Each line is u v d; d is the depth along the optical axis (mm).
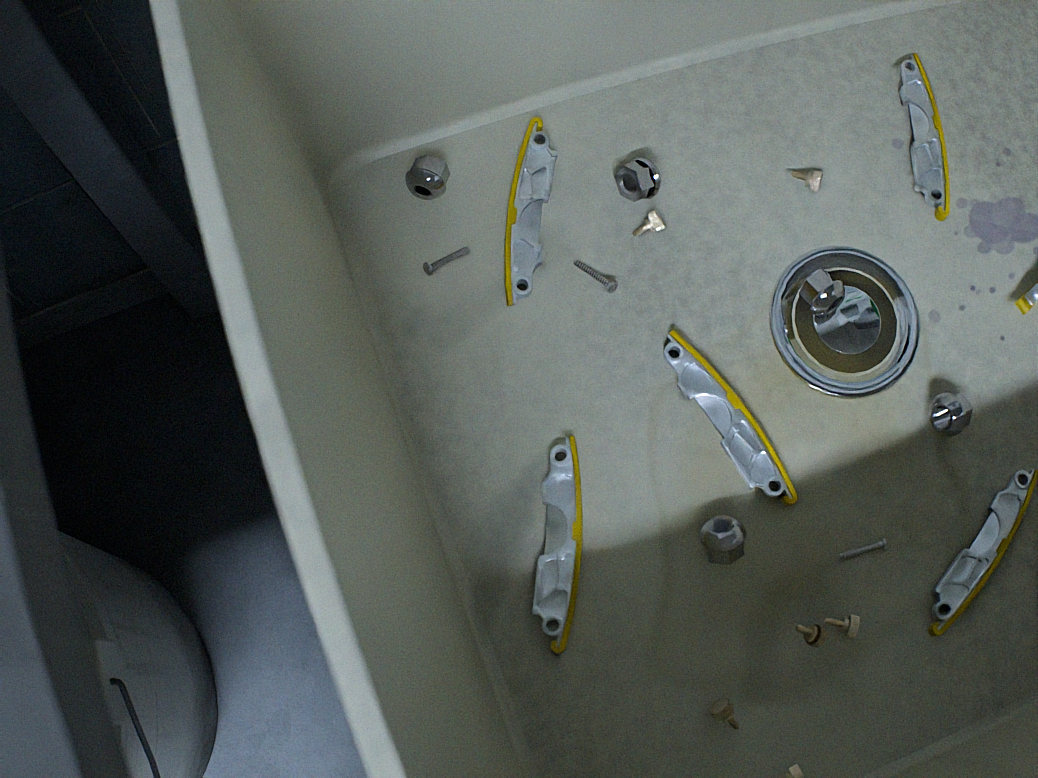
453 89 614
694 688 572
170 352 944
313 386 355
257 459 923
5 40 498
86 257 921
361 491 379
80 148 630
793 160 644
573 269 626
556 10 574
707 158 643
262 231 357
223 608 893
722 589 584
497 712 554
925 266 629
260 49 495
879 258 628
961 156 647
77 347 945
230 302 294
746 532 571
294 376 326
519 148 643
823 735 566
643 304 621
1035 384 613
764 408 608
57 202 814
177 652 787
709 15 625
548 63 621
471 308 620
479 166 640
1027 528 592
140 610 742
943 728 566
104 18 633
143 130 772
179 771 766
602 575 586
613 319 619
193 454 923
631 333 617
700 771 561
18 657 232
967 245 633
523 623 579
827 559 588
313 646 887
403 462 552
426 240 629
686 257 628
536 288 623
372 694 271
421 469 596
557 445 592
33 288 932
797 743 565
